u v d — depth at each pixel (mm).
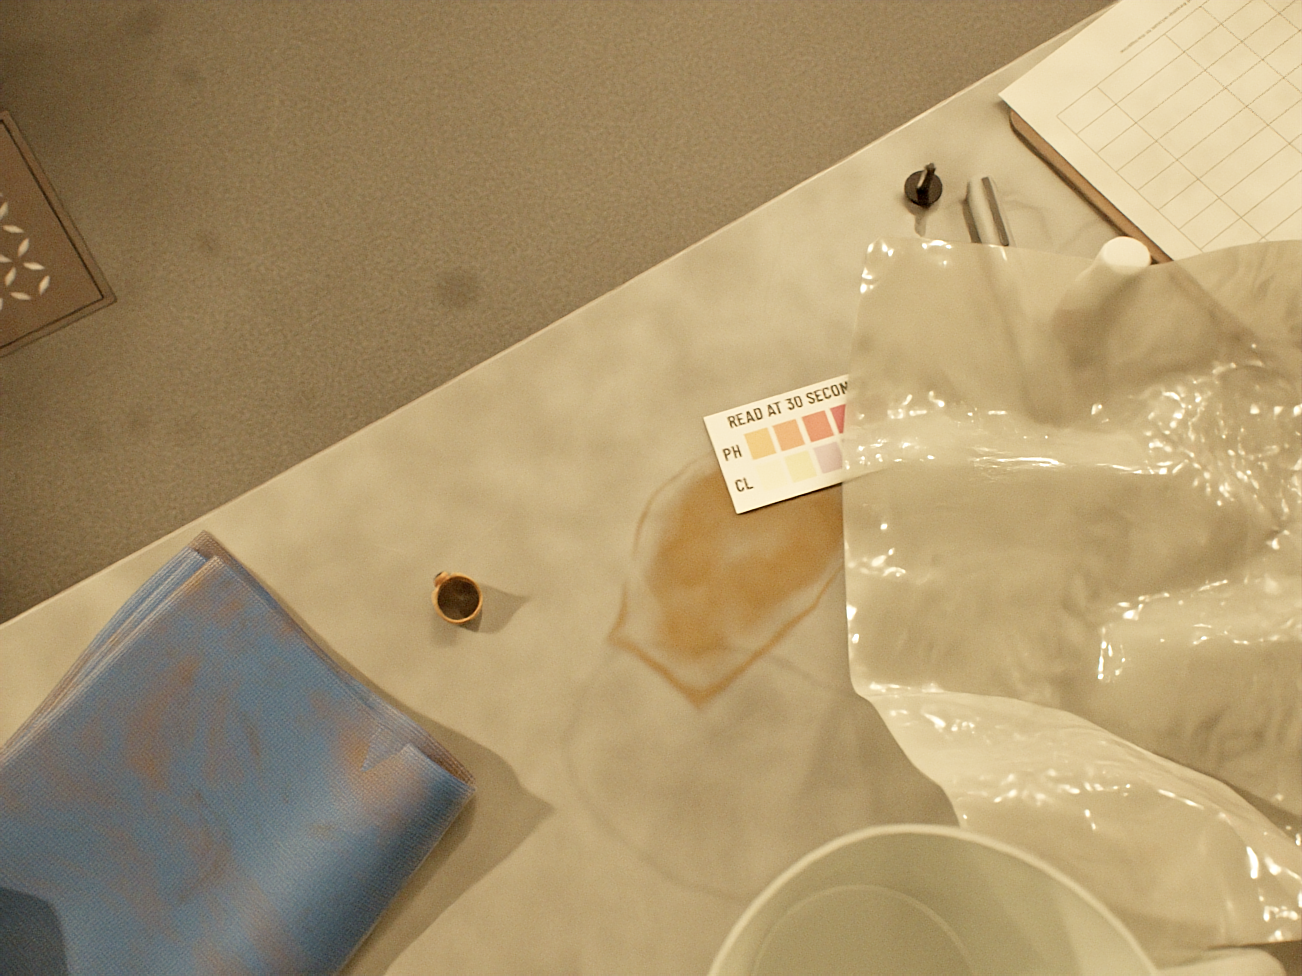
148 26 1766
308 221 1672
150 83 1738
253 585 584
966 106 662
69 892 539
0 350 1616
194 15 1771
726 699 567
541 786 556
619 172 1692
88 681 565
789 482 597
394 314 1629
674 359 619
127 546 1535
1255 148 647
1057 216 641
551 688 569
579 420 610
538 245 1659
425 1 1778
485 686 570
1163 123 653
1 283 1647
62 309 1635
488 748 561
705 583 583
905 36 1752
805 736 561
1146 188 641
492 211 1675
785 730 562
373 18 1769
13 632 580
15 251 1661
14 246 1664
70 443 1577
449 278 1644
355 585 585
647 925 537
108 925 532
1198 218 635
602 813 552
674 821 550
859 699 566
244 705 561
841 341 621
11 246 1664
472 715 566
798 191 648
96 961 524
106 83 1738
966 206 644
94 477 1563
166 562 589
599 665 572
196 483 1559
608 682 570
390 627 579
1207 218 635
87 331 1624
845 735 561
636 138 1708
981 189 631
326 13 1772
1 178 1695
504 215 1673
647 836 549
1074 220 641
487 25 1765
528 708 566
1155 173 644
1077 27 676
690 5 1772
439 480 601
